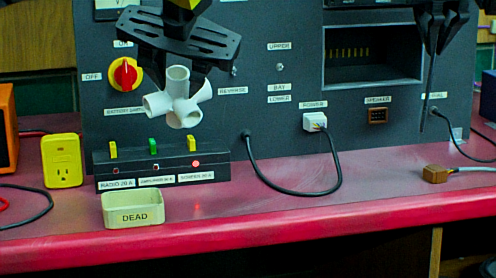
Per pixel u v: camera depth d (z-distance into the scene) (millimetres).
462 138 1366
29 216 1059
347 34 1408
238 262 1790
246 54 1216
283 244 1805
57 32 1499
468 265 1711
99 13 1129
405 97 1310
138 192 1077
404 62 1365
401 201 1097
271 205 1090
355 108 1294
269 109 1255
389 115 1314
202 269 1773
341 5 1206
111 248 994
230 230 1029
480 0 768
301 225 1053
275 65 1234
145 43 900
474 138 1374
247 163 1261
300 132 1283
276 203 1096
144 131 1215
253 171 1224
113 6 1139
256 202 1101
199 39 911
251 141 1266
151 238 1005
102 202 1030
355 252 1531
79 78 1162
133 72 1169
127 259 1006
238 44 890
